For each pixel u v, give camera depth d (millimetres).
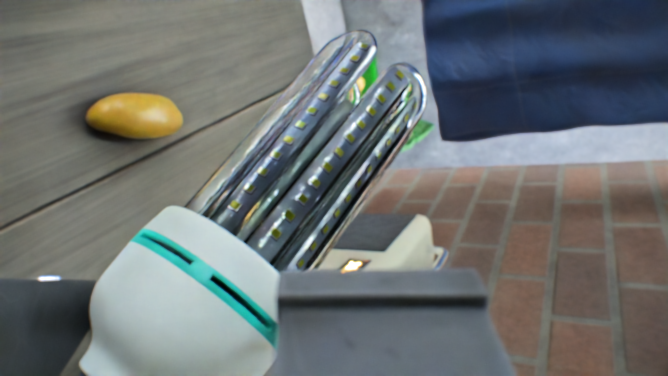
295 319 53
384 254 565
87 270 377
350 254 579
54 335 120
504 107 1053
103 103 371
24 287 108
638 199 935
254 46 573
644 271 735
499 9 958
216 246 128
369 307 55
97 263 384
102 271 388
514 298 744
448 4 1023
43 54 351
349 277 57
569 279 757
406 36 2362
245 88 557
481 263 851
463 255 887
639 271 738
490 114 1078
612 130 2134
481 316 54
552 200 1007
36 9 347
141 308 119
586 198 983
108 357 122
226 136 524
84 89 379
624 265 759
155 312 118
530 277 783
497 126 1093
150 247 129
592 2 891
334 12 2381
